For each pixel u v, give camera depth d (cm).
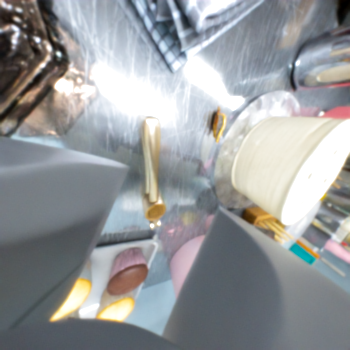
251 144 22.0
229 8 8.7
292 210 20.8
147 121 12.2
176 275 26.1
